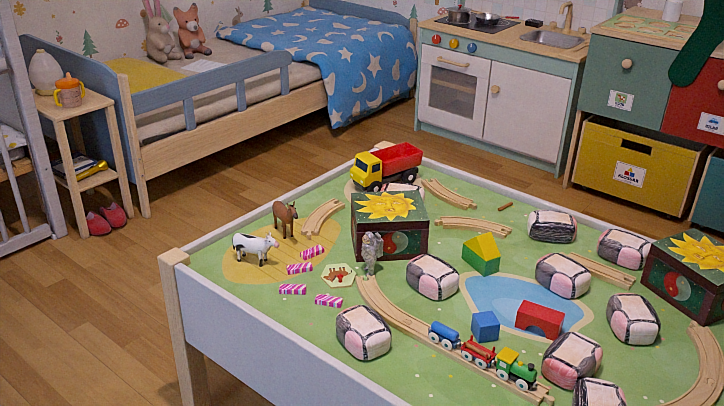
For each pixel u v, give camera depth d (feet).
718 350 3.862
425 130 10.301
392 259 4.638
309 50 9.673
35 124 6.834
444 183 5.653
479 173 9.088
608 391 3.394
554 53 8.274
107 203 8.217
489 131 9.397
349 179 5.687
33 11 8.595
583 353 3.632
